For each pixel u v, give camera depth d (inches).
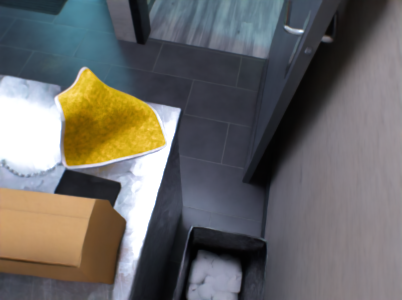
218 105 76.41
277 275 43.86
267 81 60.59
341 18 37.77
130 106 29.08
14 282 23.95
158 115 31.91
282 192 51.60
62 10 89.96
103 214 20.16
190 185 66.15
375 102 24.79
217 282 51.99
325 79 39.80
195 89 78.38
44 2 90.78
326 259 28.24
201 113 75.02
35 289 23.81
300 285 33.61
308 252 33.36
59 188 27.46
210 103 76.57
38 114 31.42
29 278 24.16
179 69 81.25
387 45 24.49
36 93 32.64
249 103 77.22
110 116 27.65
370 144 24.30
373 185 22.58
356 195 24.97
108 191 27.59
